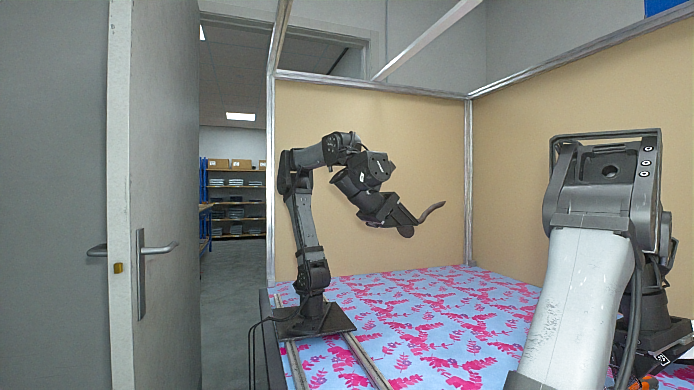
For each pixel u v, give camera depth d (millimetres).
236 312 2847
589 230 263
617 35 821
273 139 1126
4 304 1274
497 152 1280
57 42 1329
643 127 787
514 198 1197
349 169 588
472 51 2102
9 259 1280
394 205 629
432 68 1993
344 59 3325
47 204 1327
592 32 1461
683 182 708
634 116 807
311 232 787
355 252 1268
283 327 725
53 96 1328
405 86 1301
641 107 790
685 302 701
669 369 568
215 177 7158
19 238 1292
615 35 824
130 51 595
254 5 1617
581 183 329
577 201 287
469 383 549
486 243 1341
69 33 1344
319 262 761
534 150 1110
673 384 522
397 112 1324
